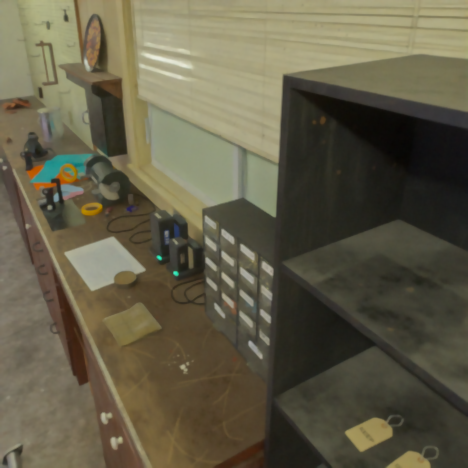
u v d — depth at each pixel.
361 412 0.918
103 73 2.555
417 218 0.900
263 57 1.302
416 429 0.877
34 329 2.848
